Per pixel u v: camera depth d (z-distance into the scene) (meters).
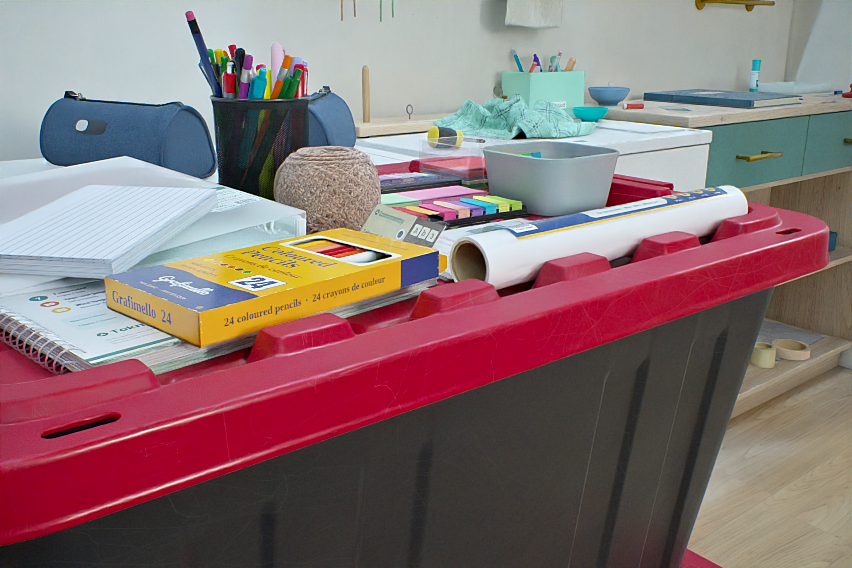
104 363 0.392
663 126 1.554
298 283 0.450
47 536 0.345
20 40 1.135
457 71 1.632
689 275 0.550
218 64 0.709
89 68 1.199
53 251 0.492
